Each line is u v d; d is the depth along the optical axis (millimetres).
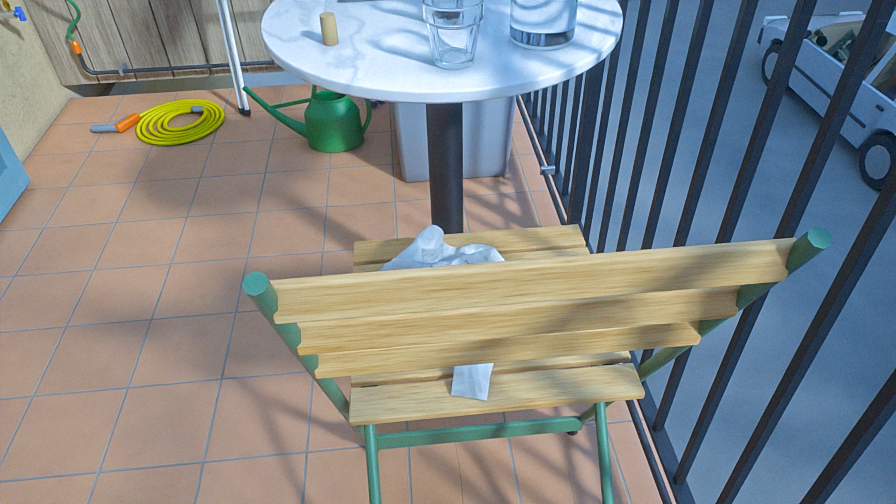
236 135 2160
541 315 553
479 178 1939
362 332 545
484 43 956
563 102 1630
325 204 1857
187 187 1936
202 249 1716
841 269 616
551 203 1837
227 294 1585
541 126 1912
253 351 1445
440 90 846
